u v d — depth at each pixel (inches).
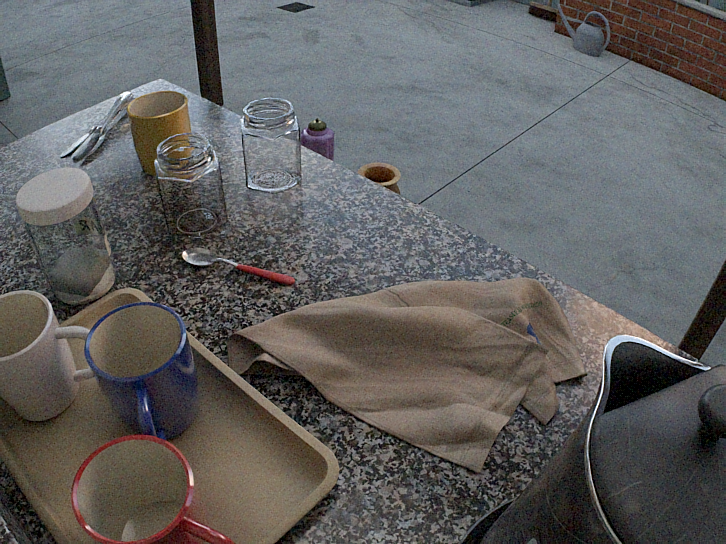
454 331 20.05
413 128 102.76
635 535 6.99
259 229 25.69
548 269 74.94
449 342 19.94
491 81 121.09
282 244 24.95
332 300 21.09
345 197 27.69
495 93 116.30
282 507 15.91
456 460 17.24
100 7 165.77
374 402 18.81
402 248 24.95
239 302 22.27
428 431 18.02
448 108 109.63
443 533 15.52
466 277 23.67
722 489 7.19
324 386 19.10
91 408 18.10
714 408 7.48
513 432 18.12
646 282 73.51
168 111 29.24
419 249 24.93
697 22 121.67
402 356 19.95
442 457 17.38
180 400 16.45
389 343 20.04
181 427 17.27
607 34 134.57
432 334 19.97
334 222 26.20
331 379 19.28
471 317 20.54
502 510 15.21
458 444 17.52
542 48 140.64
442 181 89.87
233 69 122.13
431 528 15.64
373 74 120.98
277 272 23.61
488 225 81.71
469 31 146.86
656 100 121.21
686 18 123.27
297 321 20.77
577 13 144.57
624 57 141.73
